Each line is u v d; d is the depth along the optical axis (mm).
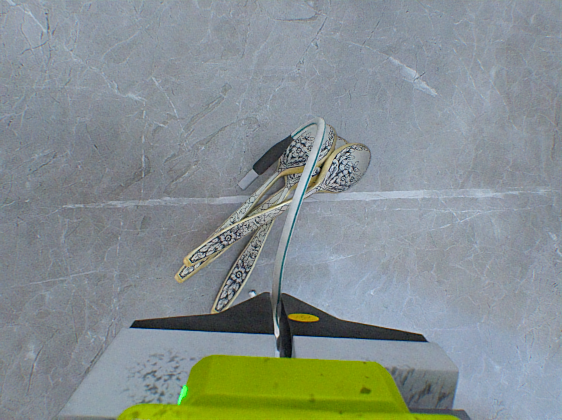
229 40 235
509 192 258
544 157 263
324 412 53
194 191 229
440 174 252
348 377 58
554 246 262
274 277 138
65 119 220
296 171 223
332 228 240
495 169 258
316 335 96
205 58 233
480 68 259
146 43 228
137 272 222
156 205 225
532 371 255
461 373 248
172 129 228
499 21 263
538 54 266
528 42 265
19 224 214
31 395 212
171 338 85
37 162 217
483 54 260
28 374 212
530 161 262
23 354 212
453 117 255
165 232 225
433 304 247
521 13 265
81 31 223
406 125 250
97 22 225
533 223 260
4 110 216
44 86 219
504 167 259
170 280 225
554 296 260
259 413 52
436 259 249
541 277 259
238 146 234
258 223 219
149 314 222
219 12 235
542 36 267
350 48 246
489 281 254
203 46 233
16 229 214
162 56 229
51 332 214
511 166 259
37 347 213
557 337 259
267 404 53
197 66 232
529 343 256
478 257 253
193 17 233
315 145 148
